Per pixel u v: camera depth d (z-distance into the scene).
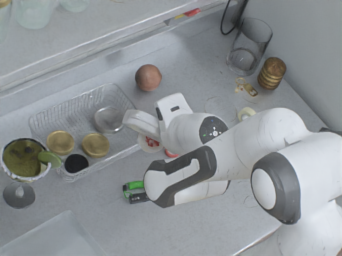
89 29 1.693
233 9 2.508
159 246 2.009
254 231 2.103
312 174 1.303
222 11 2.472
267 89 2.396
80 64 2.192
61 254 1.930
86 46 1.678
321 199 1.328
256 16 2.489
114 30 1.708
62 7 1.713
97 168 2.079
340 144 1.350
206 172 1.515
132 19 1.741
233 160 1.481
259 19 2.484
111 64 2.293
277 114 1.399
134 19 1.742
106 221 2.016
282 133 1.385
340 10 2.203
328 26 2.263
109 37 1.708
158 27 2.341
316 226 1.339
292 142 1.374
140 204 2.070
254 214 2.135
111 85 2.280
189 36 2.462
